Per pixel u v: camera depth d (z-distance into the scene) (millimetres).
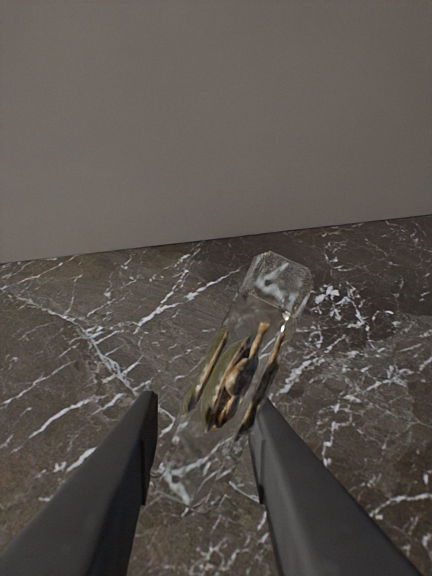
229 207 534
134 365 397
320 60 459
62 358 398
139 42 403
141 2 385
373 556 70
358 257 542
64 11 373
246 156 500
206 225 540
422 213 627
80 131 435
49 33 380
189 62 425
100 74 410
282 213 560
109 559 76
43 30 377
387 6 444
